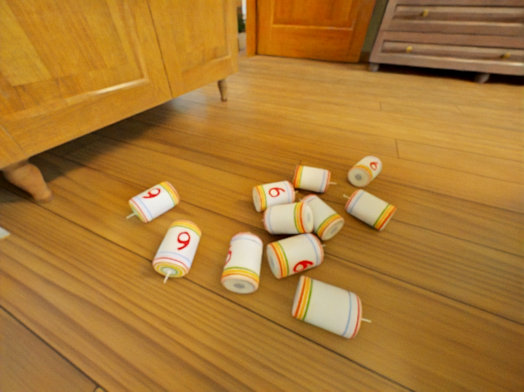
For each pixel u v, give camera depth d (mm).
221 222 416
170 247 306
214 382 236
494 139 730
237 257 297
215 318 286
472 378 244
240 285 290
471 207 464
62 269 334
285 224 347
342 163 591
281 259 299
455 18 1208
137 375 239
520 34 1147
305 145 667
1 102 319
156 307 295
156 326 277
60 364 245
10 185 488
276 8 1787
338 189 502
